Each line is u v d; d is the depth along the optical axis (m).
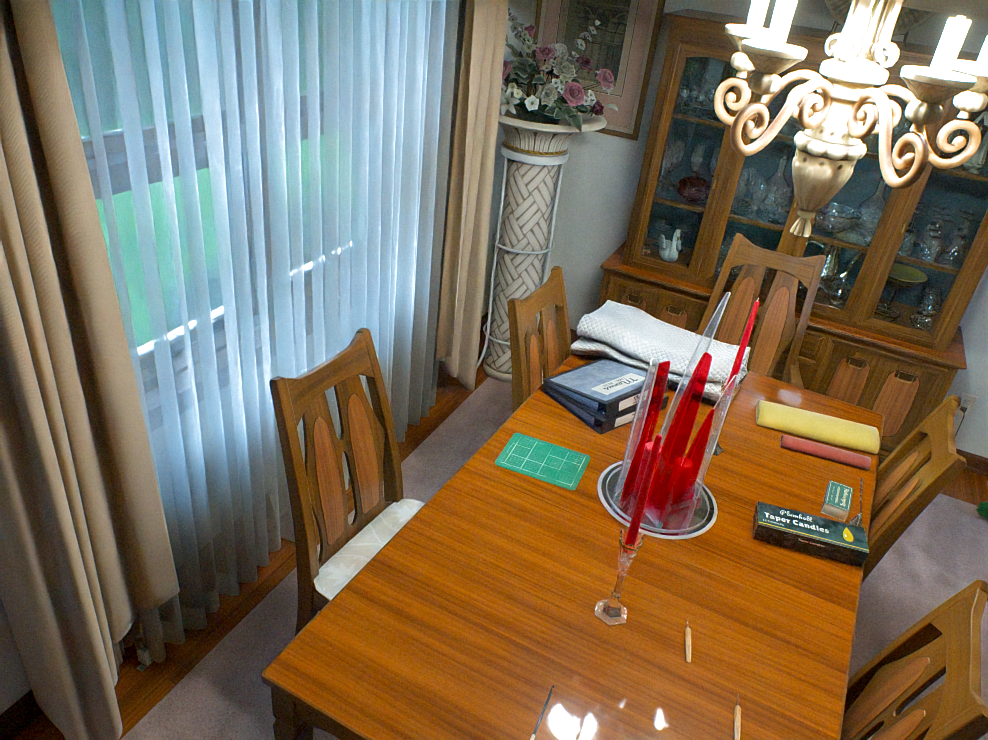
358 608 1.651
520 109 3.304
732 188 3.242
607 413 2.292
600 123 3.248
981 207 3.194
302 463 1.919
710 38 3.045
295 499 1.943
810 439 2.415
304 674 1.497
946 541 3.199
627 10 3.477
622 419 2.344
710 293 3.445
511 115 3.450
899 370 3.239
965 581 3.002
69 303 1.579
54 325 1.523
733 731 1.490
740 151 1.468
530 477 2.102
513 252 3.557
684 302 3.529
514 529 1.916
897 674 1.580
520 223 3.479
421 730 1.422
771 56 1.345
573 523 1.958
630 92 3.629
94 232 1.499
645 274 3.556
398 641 1.588
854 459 2.297
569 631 1.658
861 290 3.187
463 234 3.194
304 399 1.911
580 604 1.727
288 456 1.895
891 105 1.522
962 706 1.273
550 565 1.822
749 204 3.549
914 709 1.437
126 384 1.685
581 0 3.545
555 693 1.521
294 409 1.879
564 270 4.211
